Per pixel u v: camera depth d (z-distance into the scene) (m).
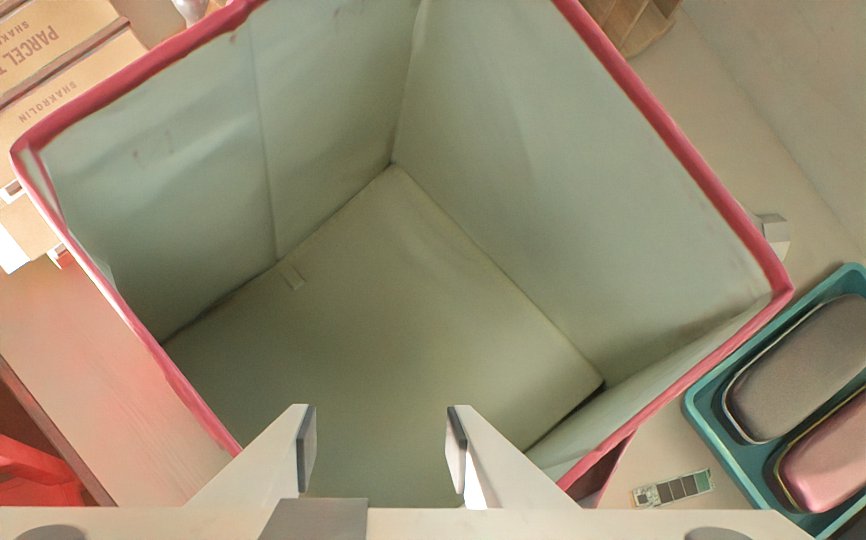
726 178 0.660
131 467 0.587
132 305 0.501
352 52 0.424
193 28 0.324
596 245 0.451
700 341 0.403
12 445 1.008
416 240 0.587
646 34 0.643
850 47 0.586
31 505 1.217
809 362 0.609
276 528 0.062
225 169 0.433
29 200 0.565
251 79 0.377
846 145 0.641
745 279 0.372
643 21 0.643
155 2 0.610
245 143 0.423
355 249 0.597
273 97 0.404
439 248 0.585
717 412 0.629
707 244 0.378
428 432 0.568
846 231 0.670
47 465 1.131
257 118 0.410
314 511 0.068
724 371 0.640
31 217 0.564
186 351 0.583
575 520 0.070
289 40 0.374
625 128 0.371
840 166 0.658
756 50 0.654
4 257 0.561
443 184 0.560
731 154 0.661
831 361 0.611
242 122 0.404
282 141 0.449
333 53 0.411
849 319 0.615
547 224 0.479
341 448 0.563
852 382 0.658
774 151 0.666
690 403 0.612
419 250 0.586
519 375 0.564
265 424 0.569
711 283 0.393
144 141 0.365
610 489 0.632
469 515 0.071
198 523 0.068
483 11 0.397
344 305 0.591
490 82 0.429
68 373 0.586
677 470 0.639
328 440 0.564
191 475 0.592
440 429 0.568
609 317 0.492
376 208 0.597
